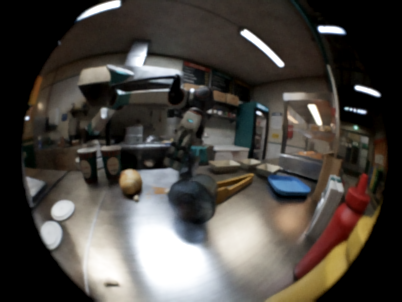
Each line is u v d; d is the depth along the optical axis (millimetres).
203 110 370
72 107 947
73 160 874
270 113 2652
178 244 159
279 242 149
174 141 323
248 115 2534
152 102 404
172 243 159
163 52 1624
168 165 314
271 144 2700
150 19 670
